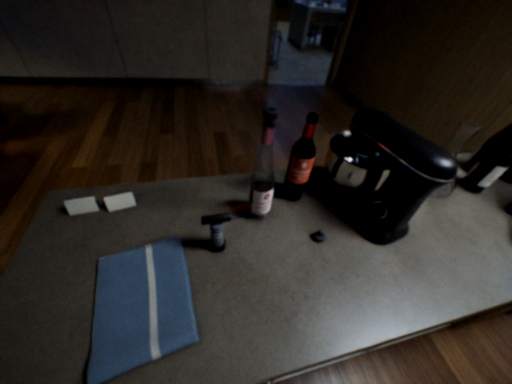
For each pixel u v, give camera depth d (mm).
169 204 727
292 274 599
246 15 3246
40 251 579
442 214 813
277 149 2638
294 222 723
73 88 3235
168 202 732
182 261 587
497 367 1295
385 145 601
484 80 2070
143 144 2462
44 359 432
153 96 3296
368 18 3301
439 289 609
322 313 537
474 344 1369
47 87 3182
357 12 3498
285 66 4906
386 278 617
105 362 423
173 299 521
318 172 916
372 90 3378
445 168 514
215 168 2293
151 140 2528
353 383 1182
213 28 3257
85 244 603
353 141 701
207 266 593
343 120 3331
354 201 758
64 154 2226
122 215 680
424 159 530
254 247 646
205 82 3739
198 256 610
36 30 2831
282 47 6058
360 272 622
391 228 666
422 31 2565
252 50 3578
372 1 3197
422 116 2675
